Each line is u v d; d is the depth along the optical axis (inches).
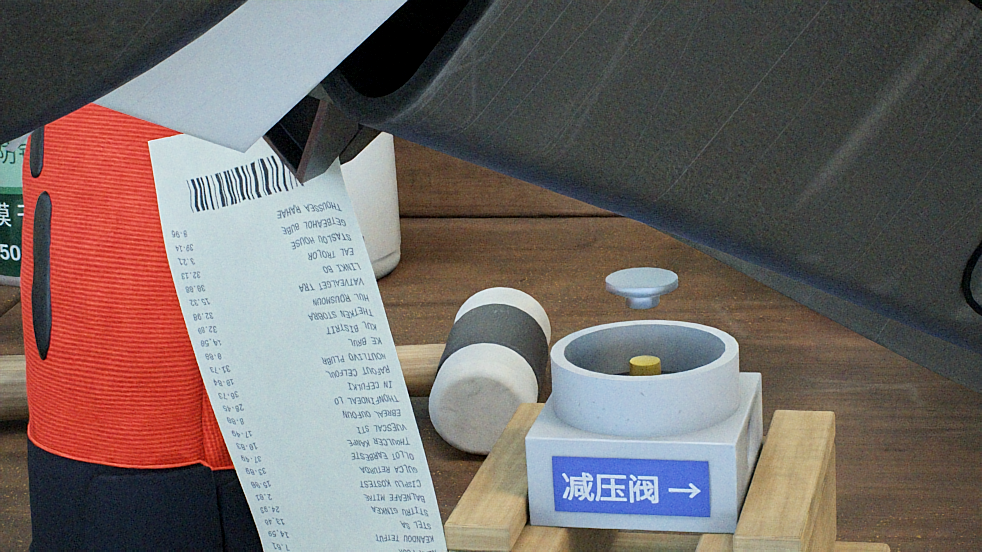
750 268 8.56
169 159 24.63
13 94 5.53
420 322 35.97
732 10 6.83
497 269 38.46
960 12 7.26
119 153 25.47
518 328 31.44
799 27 7.01
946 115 7.55
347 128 22.20
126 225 25.34
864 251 7.83
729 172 7.31
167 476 25.43
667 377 23.16
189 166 24.39
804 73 7.15
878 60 7.25
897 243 7.87
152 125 25.30
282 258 23.87
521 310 32.17
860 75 7.27
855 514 27.90
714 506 23.25
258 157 23.61
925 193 7.76
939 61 7.37
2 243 38.87
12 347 35.87
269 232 23.84
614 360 24.89
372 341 23.53
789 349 33.81
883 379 32.37
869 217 7.73
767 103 7.17
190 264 24.73
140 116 6.26
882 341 8.85
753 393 24.35
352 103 6.75
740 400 24.15
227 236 24.22
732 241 7.61
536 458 23.52
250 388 24.82
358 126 22.60
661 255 38.72
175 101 6.25
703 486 23.18
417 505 23.88
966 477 28.82
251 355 24.61
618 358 24.90
